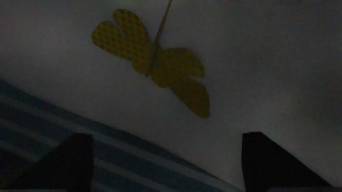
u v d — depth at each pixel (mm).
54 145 472
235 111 357
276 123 346
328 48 303
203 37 339
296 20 303
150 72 373
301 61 315
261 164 221
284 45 315
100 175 463
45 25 399
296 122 339
